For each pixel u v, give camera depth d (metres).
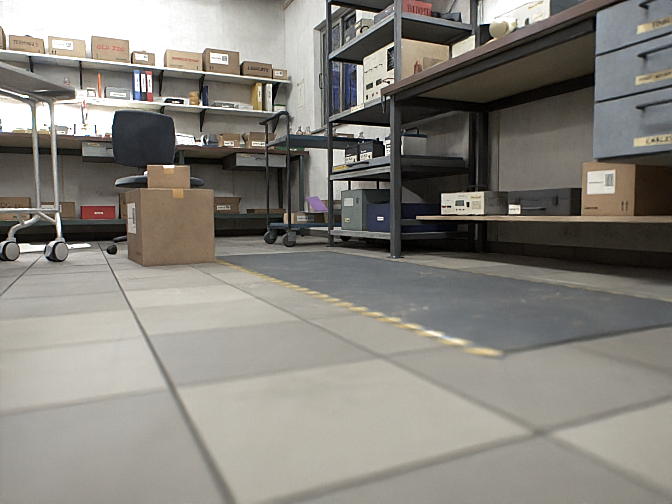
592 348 0.907
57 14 4.853
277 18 5.778
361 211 3.329
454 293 1.499
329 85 3.578
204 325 1.123
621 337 0.983
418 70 2.465
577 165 2.458
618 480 0.464
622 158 1.538
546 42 1.787
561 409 0.630
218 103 5.294
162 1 5.246
